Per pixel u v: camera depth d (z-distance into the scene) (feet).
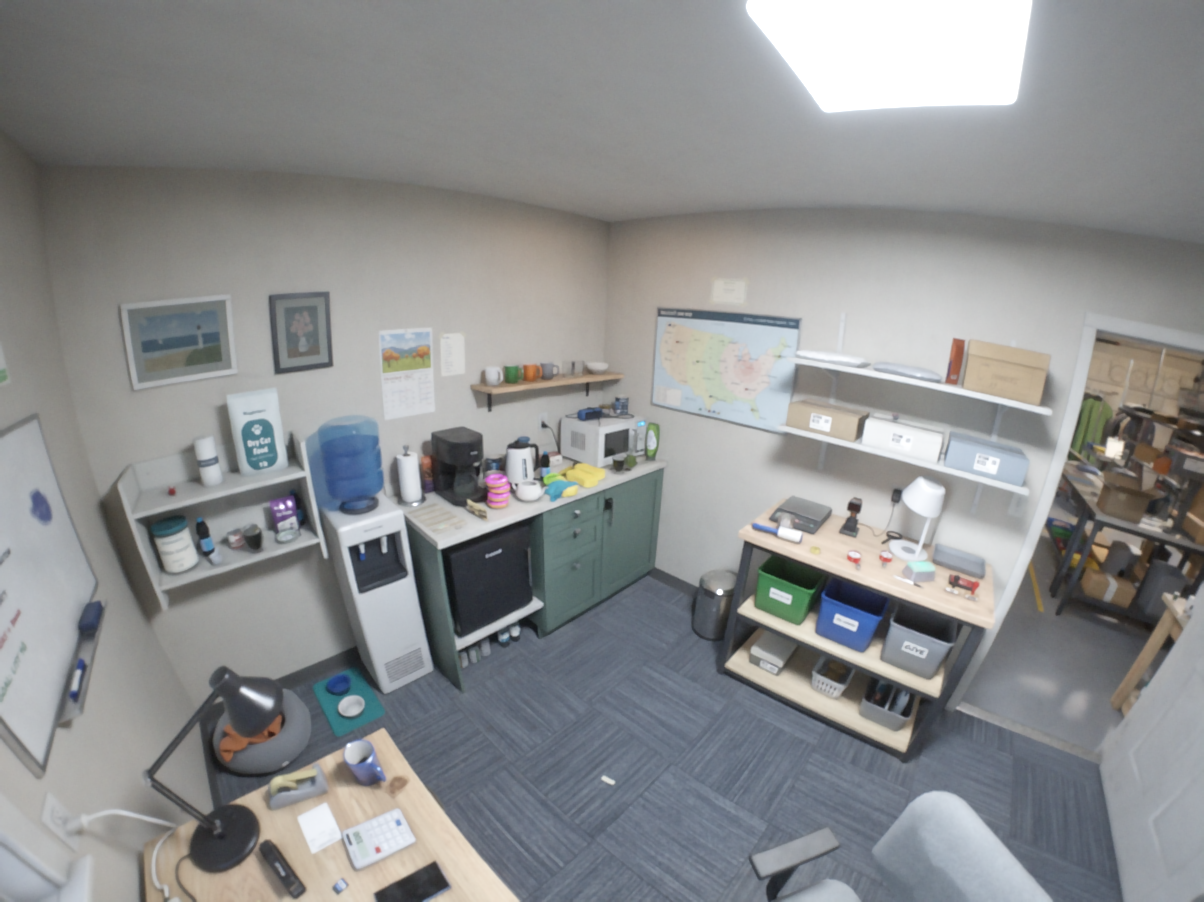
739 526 8.560
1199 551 5.760
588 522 8.028
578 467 8.283
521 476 7.469
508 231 7.233
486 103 3.325
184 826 1.976
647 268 8.620
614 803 5.011
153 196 3.230
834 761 5.524
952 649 6.067
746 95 3.012
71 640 2.068
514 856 4.171
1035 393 4.086
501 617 7.256
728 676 7.405
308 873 1.993
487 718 6.240
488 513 6.564
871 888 3.621
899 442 5.417
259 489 5.194
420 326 6.571
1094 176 2.554
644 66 2.707
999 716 5.805
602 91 3.158
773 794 5.089
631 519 9.080
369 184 5.217
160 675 3.851
